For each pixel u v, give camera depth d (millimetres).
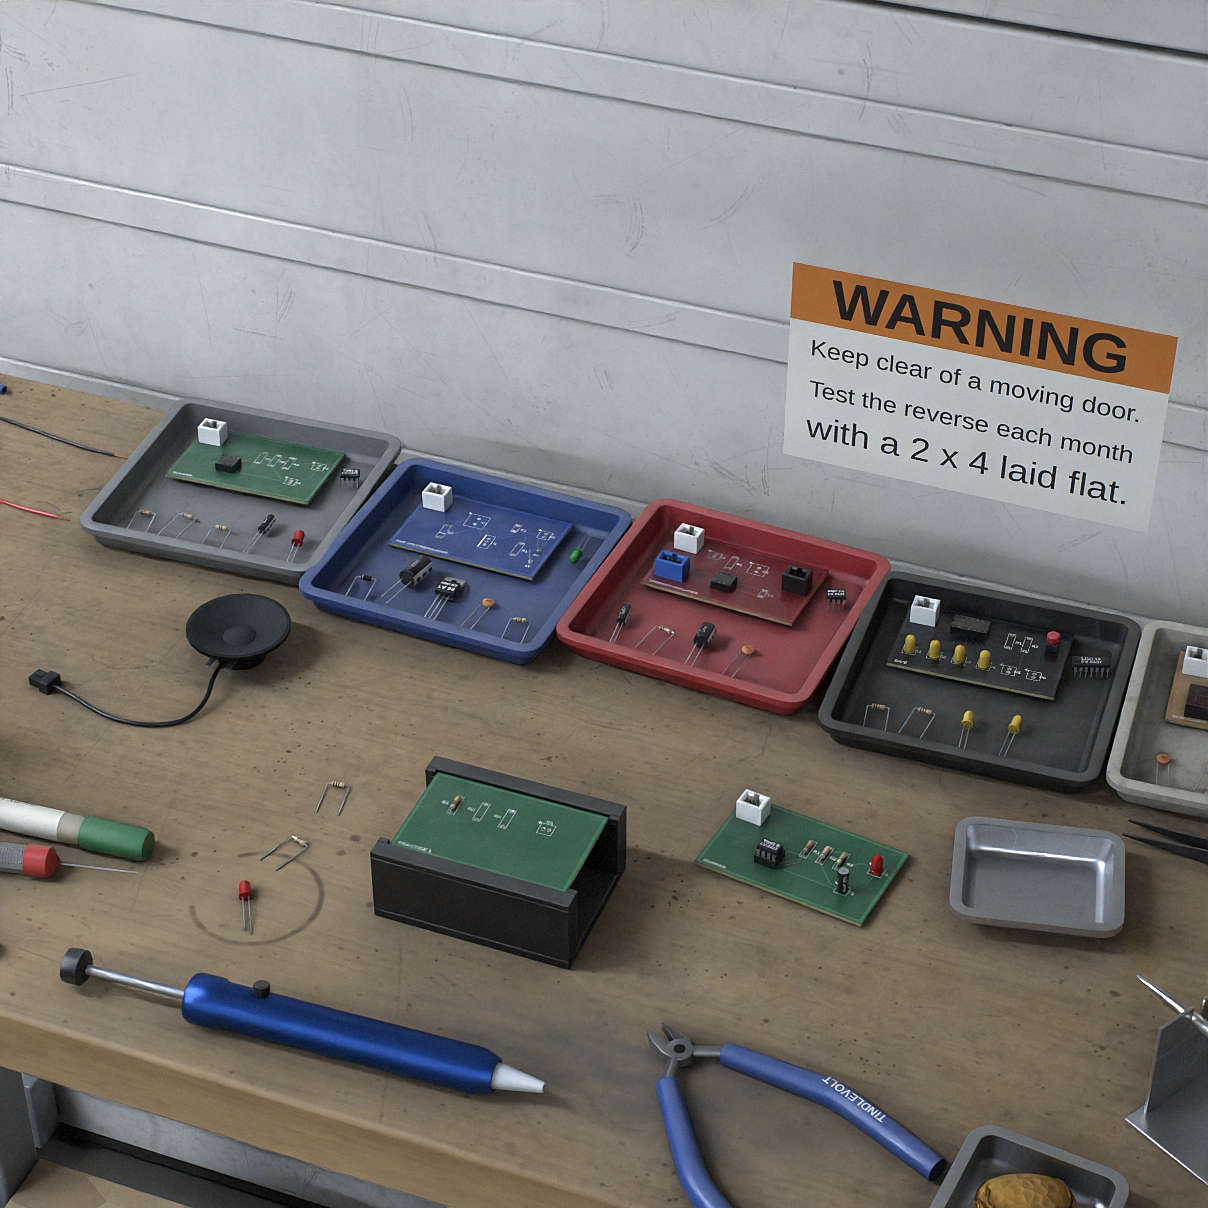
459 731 1238
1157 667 1273
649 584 1315
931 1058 1078
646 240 1412
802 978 1113
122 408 1450
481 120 1407
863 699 1254
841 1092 1049
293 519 1366
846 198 1353
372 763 1220
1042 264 1333
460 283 1470
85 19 1464
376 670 1273
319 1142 1067
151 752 1225
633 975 1114
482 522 1358
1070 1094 1063
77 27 1469
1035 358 1361
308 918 1140
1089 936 1119
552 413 1503
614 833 1140
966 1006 1101
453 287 1473
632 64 1350
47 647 1286
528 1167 1032
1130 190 1289
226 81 1453
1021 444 1394
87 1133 2090
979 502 1430
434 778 1158
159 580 1328
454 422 1533
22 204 1558
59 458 1412
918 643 1279
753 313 1414
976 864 1166
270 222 1494
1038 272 1337
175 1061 1076
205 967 1117
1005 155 1303
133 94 1481
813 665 1274
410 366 1521
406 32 1389
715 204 1383
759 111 1339
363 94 1425
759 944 1129
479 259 1459
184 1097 1083
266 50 1431
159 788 1206
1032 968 1118
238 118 1464
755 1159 1036
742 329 1419
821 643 1287
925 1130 1048
